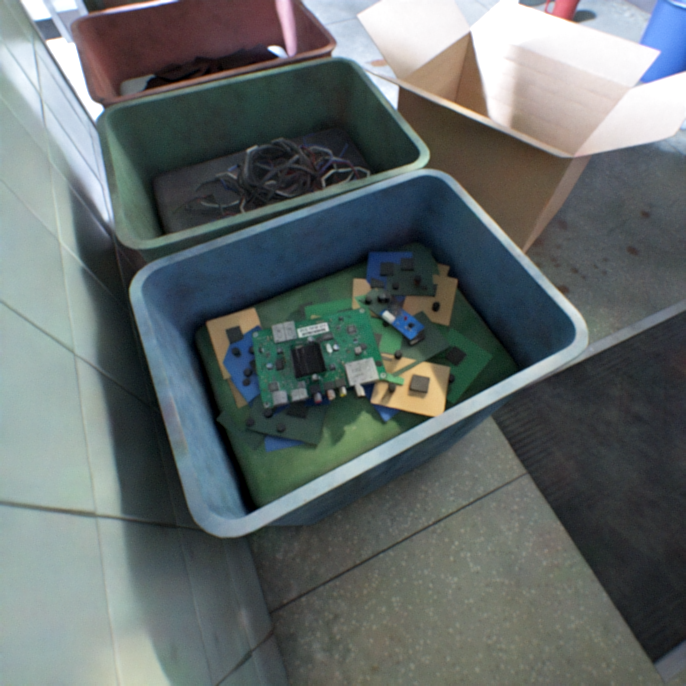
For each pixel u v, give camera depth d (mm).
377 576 669
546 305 405
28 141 449
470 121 786
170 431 325
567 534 702
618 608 647
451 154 868
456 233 499
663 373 856
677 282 980
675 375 854
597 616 644
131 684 257
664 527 707
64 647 217
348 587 660
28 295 322
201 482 313
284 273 506
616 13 1684
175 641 330
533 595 657
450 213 494
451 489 738
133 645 275
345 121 691
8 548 207
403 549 689
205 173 618
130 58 742
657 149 1236
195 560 438
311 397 419
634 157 1216
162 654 304
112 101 552
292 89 621
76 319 389
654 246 1038
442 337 459
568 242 1042
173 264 415
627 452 772
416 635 629
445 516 714
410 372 441
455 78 1015
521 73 934
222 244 425
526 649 622
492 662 614
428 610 646
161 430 496
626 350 883
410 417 429
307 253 497
